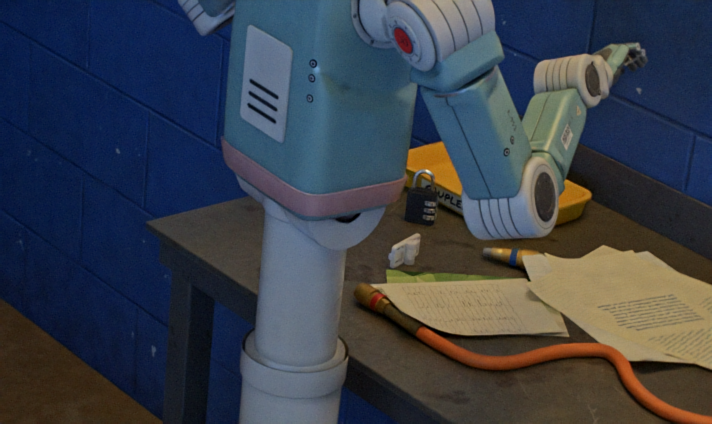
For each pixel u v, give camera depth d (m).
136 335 3.737
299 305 2.046
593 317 2.390
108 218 3.727
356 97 1.918
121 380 3.813
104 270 3.778
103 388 3.821
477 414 2.148
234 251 2.463
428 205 2.577
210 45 3.358
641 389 2.205
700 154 2.567
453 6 1.809
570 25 2.699
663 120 2.604
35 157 3.891
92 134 3.710
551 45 2.735
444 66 1.819
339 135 1.916
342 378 2.107
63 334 3.950
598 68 2.109
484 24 1.827
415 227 2.583
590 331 2.356
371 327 2.312
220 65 3.348
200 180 3.465
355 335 2.289
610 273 2.508
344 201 1.953
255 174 1.991
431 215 2.585
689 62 2.549
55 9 3.720
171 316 2.578
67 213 3.841
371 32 1.877
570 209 2.631
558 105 2.044
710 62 2.522
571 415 2.167
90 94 3.686
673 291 2.478
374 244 2.523
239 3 1.968
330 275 2.044
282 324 2.059
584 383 2.237
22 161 3.934
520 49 2.783
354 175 1.949
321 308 2.055
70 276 3.882
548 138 2.011
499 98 1.881
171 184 3.538
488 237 1.964
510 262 2.493
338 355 2.109
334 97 1.894
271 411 2.092
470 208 1.945
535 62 2.766
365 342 2.276
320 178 1.927
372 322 2.323
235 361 3.497
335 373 2.089
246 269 2.420
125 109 3.604
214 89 3.376
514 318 2.365
